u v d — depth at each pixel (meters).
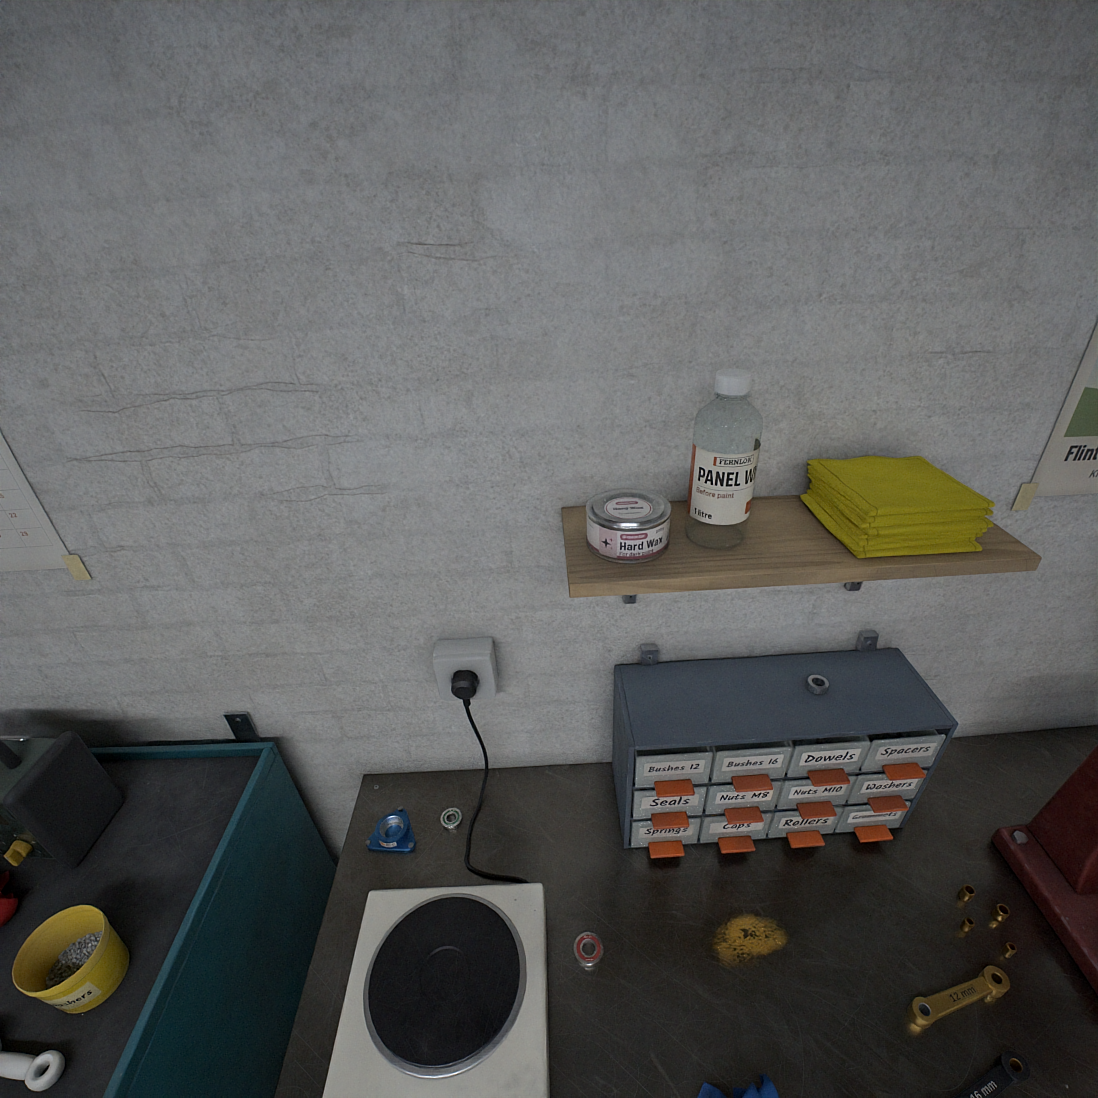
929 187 0.525
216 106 0.474
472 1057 0.573
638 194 0.524
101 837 0.745
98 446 0.638
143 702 0.864
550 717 0.907
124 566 0.727
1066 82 0.479
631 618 0.802
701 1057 0.616
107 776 0.761
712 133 0.499
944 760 0.933
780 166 0.514
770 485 0.695
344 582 0.752
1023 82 0.479
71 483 0.661
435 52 0.461
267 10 0.440
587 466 0.673
